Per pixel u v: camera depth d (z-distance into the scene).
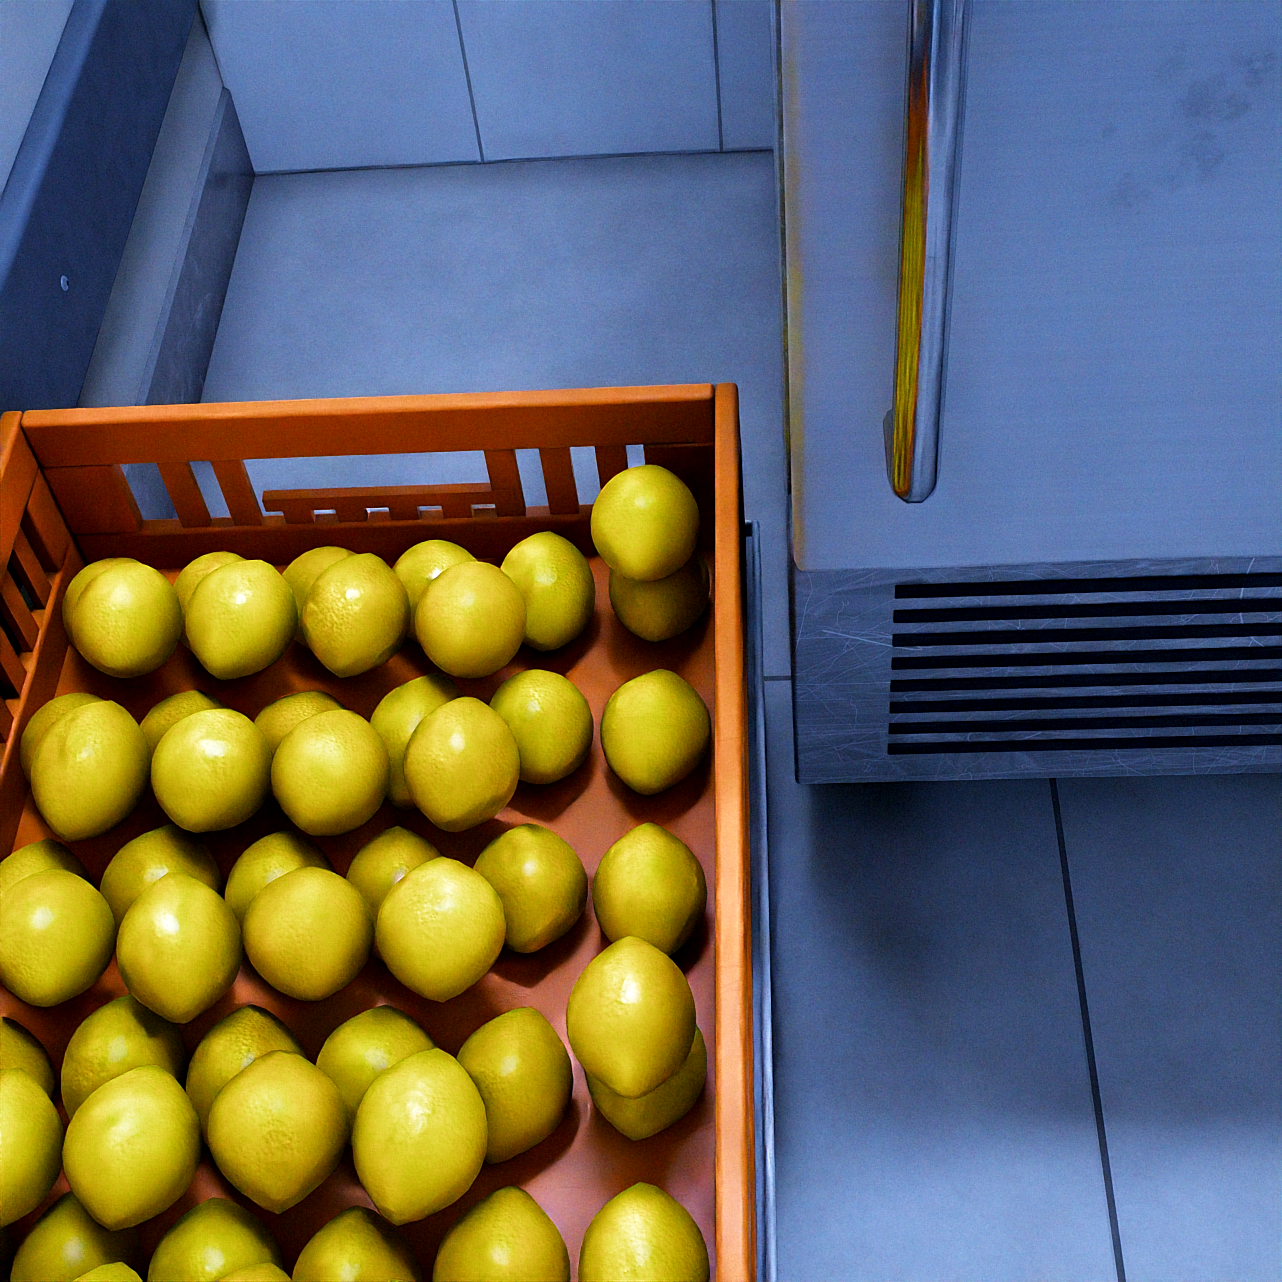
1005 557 0.836
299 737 0.867
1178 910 1.067
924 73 0.578
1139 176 0.669
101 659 0.931
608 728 0.924
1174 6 0.614
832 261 0.703
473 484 1.022
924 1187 0.977
